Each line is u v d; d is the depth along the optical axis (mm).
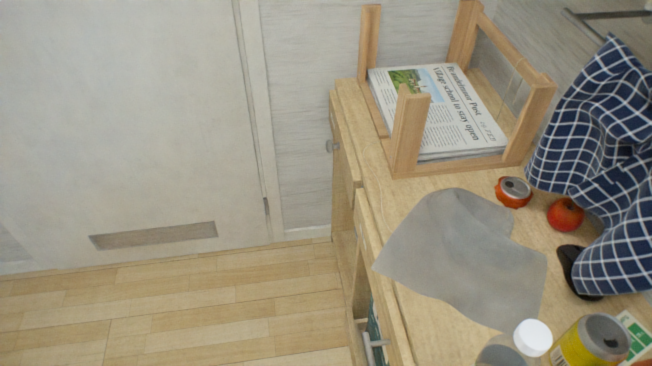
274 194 1406
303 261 1552
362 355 1172
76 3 860
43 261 1475
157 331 1364
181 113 1100
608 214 575
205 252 1562
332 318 1402
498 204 806
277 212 1477
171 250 1521
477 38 1103
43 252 1420
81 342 1334
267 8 960
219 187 1323
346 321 1255
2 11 847
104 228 1379
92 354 1309
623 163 526
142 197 1302
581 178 633
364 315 1311
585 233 760
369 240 773
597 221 783
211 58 1000
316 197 1472
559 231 763
